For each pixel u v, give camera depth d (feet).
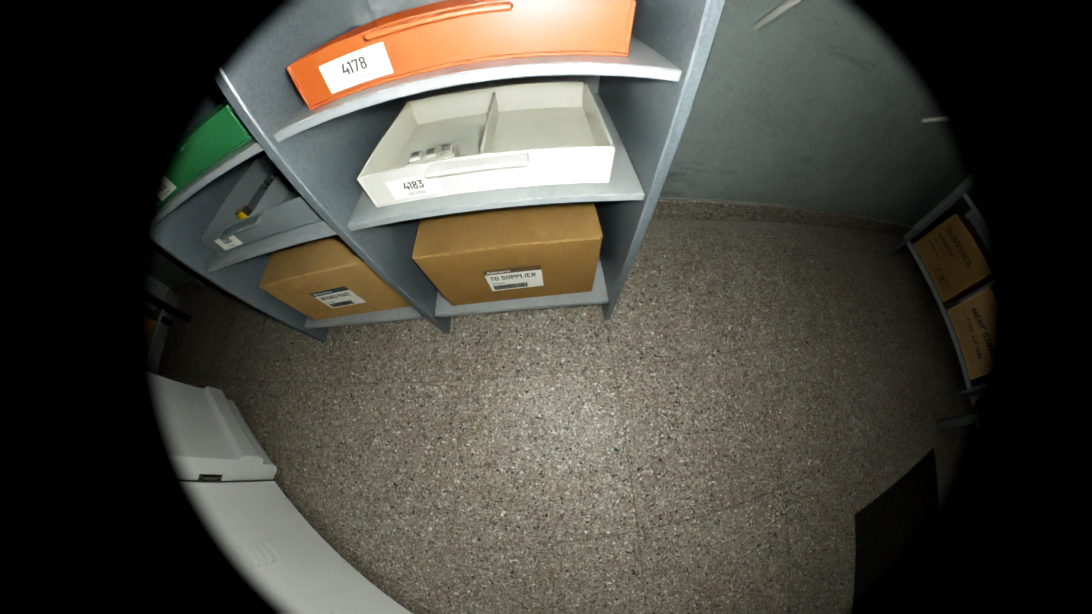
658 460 1.824
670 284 2.480
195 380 1.781
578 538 1.575
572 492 1.725
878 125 1.453
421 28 0.458
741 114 1.683
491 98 1.284
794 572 1.302
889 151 1.689
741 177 2.324
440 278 1.618
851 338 2.253
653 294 2.430
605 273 2.055
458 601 1.294
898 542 1.155
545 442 1.879
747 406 1.987
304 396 1.907
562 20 0.508
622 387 2.066
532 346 2.200
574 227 1.486
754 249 2.715
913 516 1.246
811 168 2.132
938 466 1.442
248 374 1.929
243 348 2.051
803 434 1.855
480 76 0.578
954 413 1.703
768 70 1.295
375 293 1.714
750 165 2.175
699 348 2.210
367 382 2.014
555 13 0.488
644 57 0.632
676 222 2.833
